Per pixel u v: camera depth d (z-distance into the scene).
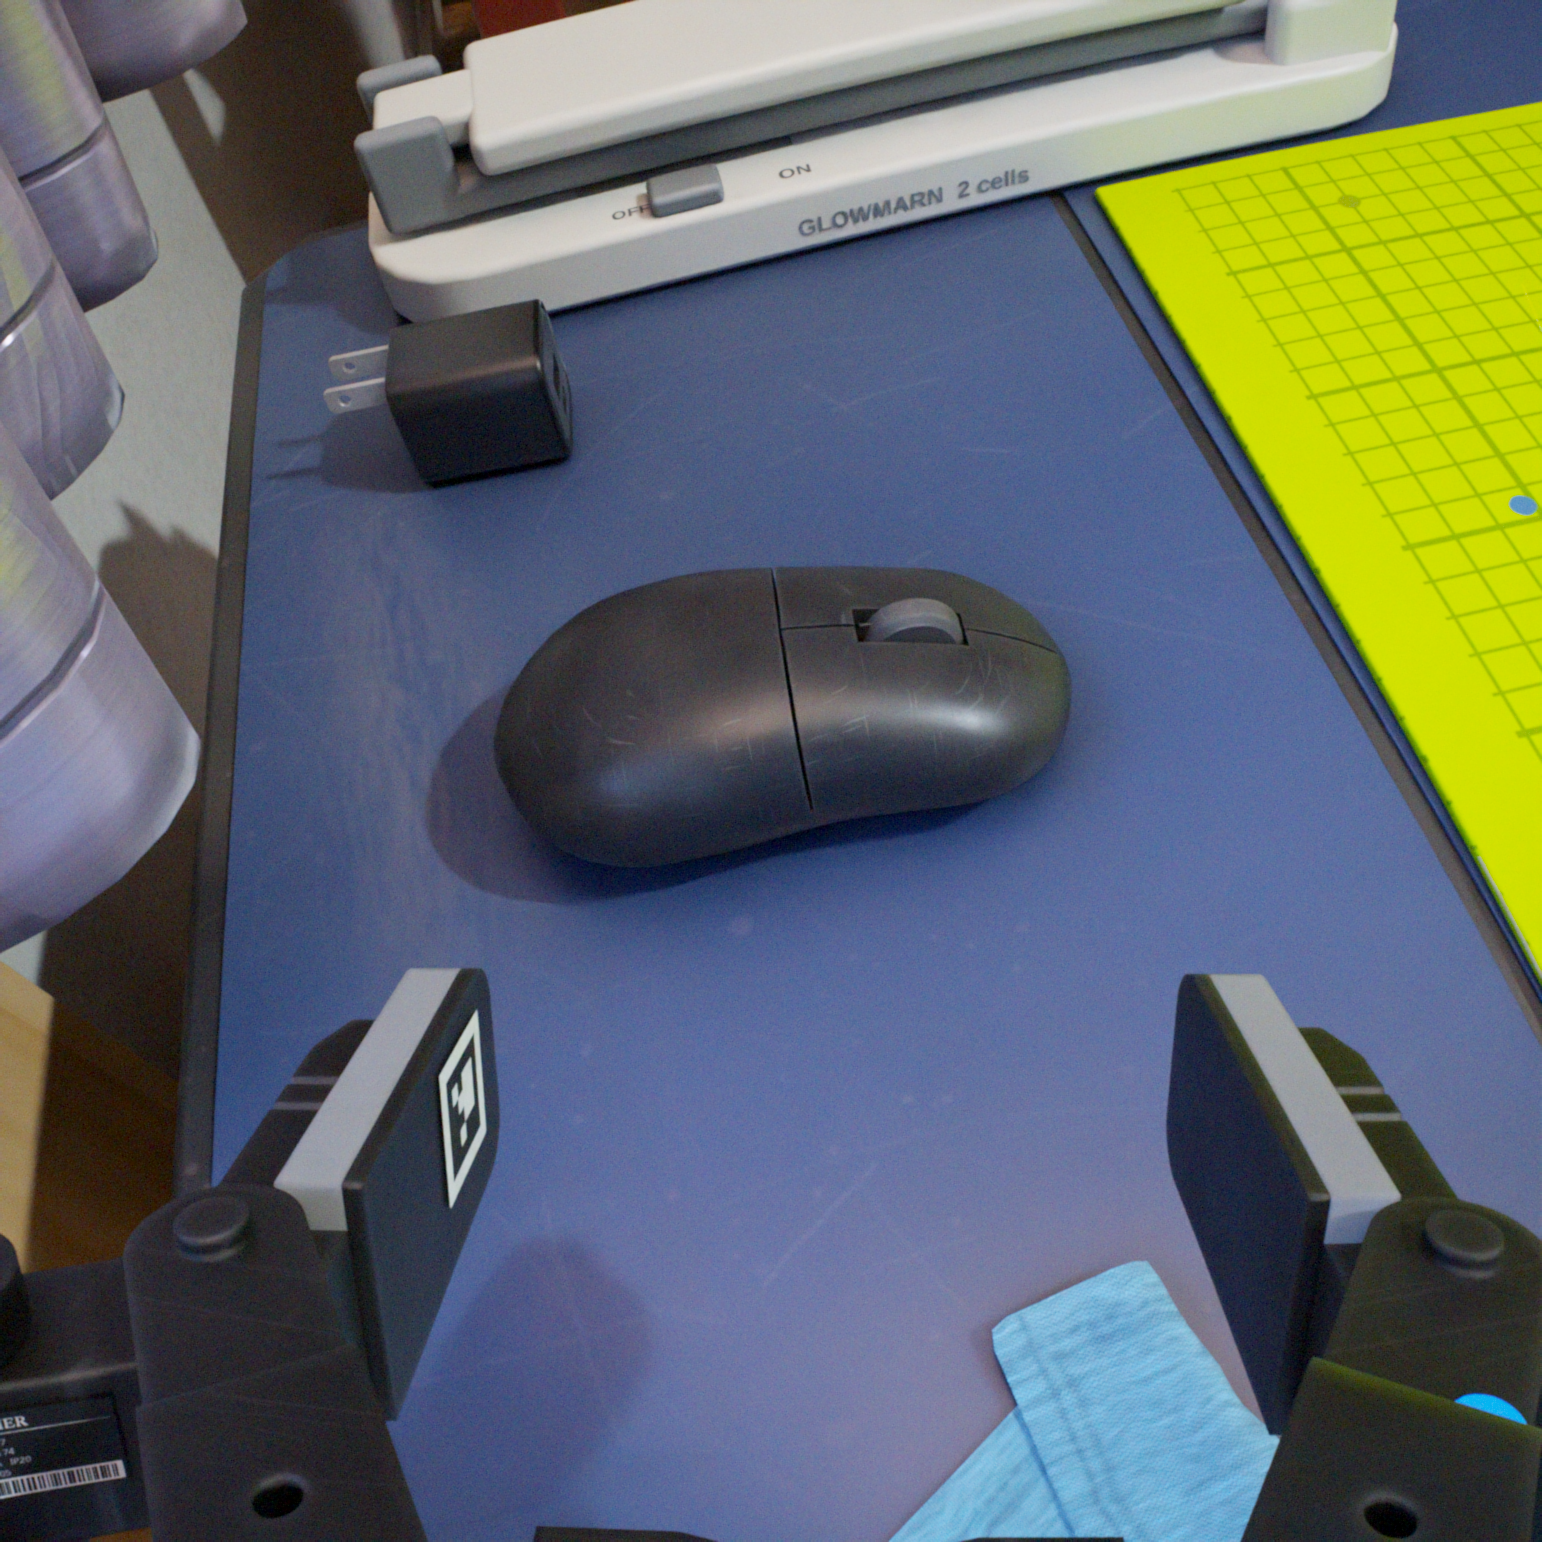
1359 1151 0.100
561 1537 0.071
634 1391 0.212
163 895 0.546
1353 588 0.277
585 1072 0.245
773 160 0.371
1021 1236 0.217
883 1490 0.198
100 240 0.263
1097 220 0.367
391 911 0.272
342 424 0.367
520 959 0.261
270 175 0.967
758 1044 0.243
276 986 0.266
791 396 0.345
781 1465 0.203
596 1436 0.209
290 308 0.404
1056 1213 0.218
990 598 0.264
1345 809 0.252
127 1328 0.090
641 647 0.251
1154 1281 0.204
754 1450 0.204
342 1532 0.063
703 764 0.237
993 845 0.259
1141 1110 0.225
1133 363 0.332
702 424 0.344
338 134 1.235
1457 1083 0.219
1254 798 0.256
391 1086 0.111
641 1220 0.228
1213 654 0.277
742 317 0.367
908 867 0.259
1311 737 0.262
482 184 0.366
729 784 0.238
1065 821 0.260
